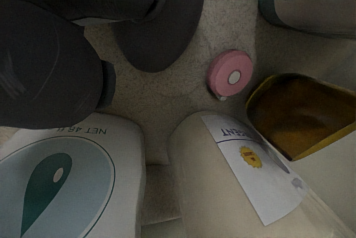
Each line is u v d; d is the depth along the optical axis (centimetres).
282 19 6.4
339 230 5.9
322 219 5.9
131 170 7.6
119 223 5.2
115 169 6.8
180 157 11.4
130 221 5.6
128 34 5.1
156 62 6.6
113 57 7.6
